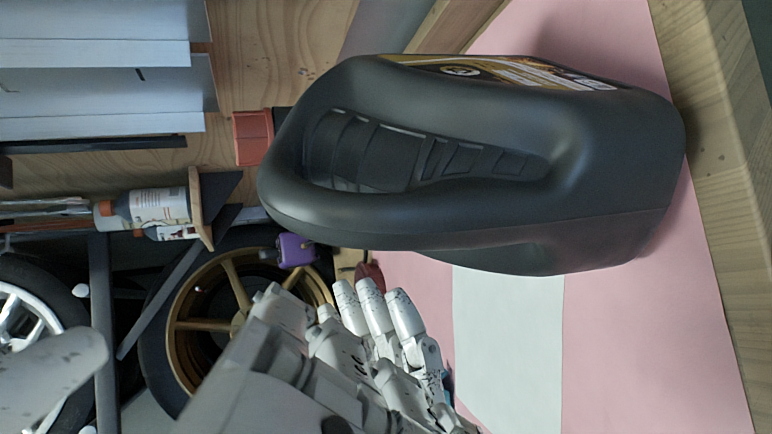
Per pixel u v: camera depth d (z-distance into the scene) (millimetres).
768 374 255
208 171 931
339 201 234
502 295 505
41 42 381
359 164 285
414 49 528
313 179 318
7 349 1526
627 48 322
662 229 309
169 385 1361
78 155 740
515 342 489
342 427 67
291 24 467
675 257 302
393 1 490
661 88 300
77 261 2095
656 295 318
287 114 343
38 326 1535
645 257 324
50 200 820
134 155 777
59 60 382
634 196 274
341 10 456
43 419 1255
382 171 279
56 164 766
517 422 501
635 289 335
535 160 267
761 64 295
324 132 305
